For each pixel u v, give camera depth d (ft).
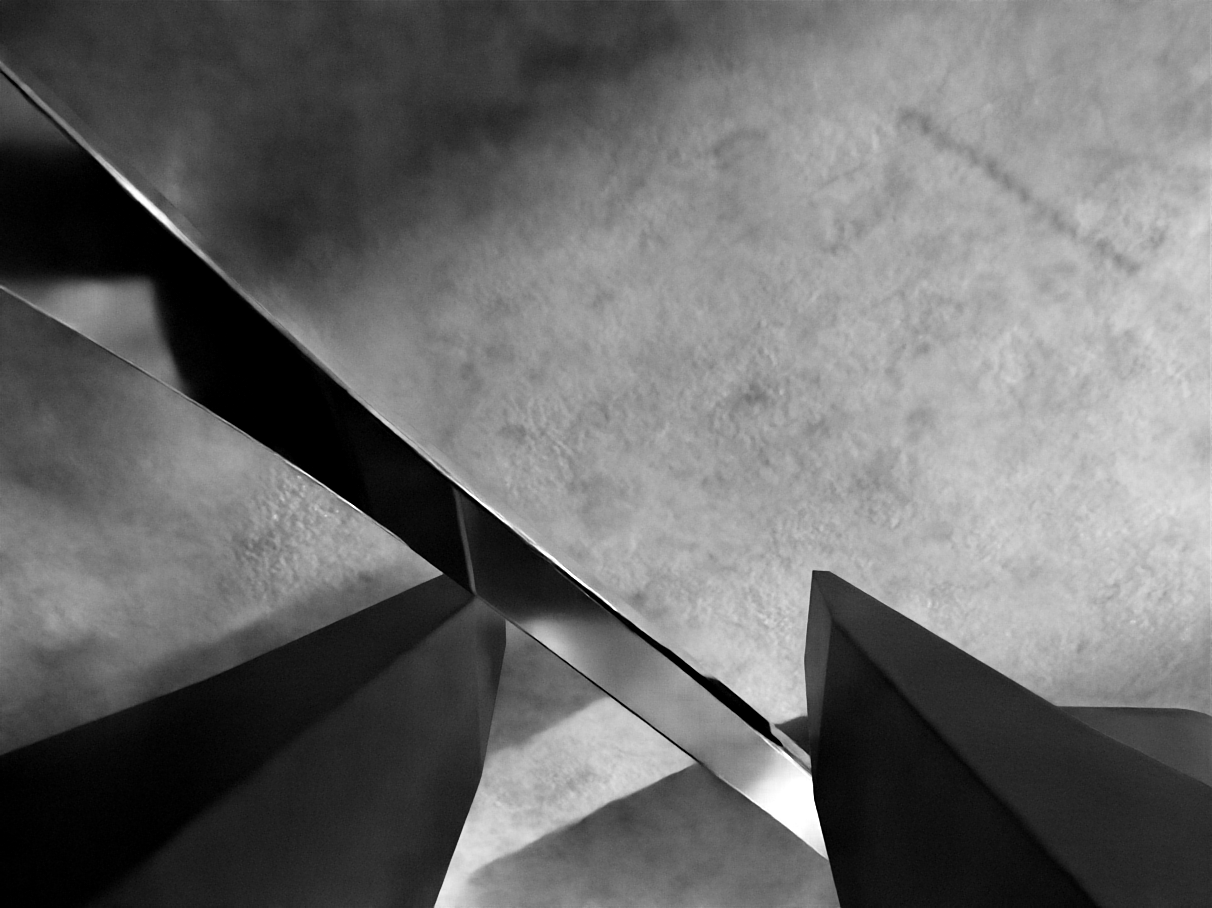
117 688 0.442
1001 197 0.336
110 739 0.232
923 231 0.341
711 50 0.313
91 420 0.378
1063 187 0.335
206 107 0.322
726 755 0.370
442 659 0.311
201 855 0.203
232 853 0.214
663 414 0.376
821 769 0.344
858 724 0.304
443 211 0.338
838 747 0.324
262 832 0.224
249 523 0.400
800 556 0.408
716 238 0.342
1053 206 0.338
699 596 0.418
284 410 0.300
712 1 0.307
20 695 0.444
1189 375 0.368
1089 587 0.415
